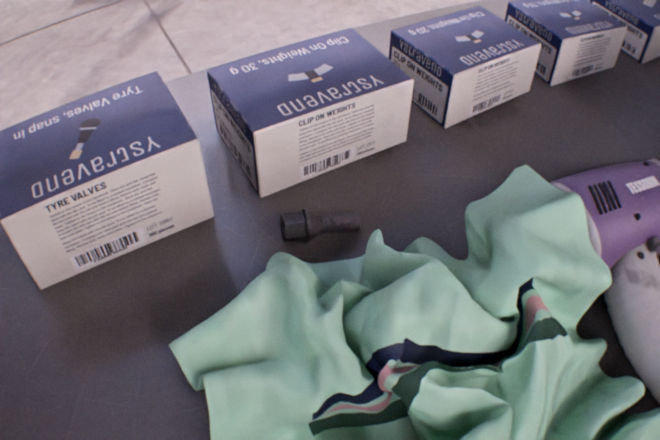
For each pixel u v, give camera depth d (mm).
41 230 310
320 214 389
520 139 448
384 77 398
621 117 477
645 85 521
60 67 841
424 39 449
